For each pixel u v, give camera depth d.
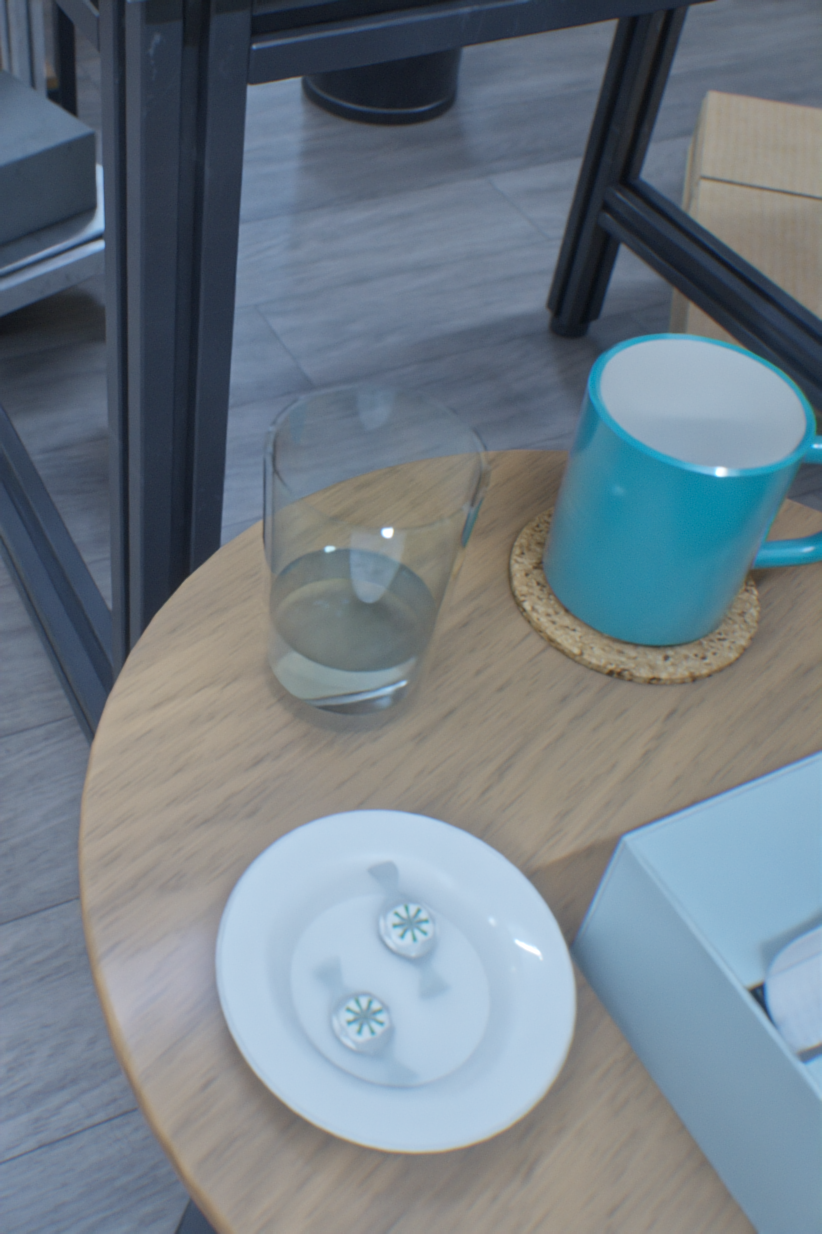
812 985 0.369
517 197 1.962
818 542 0.523
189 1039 0.414
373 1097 0.388
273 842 0.465
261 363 1.660
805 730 0.508
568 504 0.515
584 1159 0.393
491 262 1.838
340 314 1.739
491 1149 0.394
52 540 1.115
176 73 0.558
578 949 0.432
